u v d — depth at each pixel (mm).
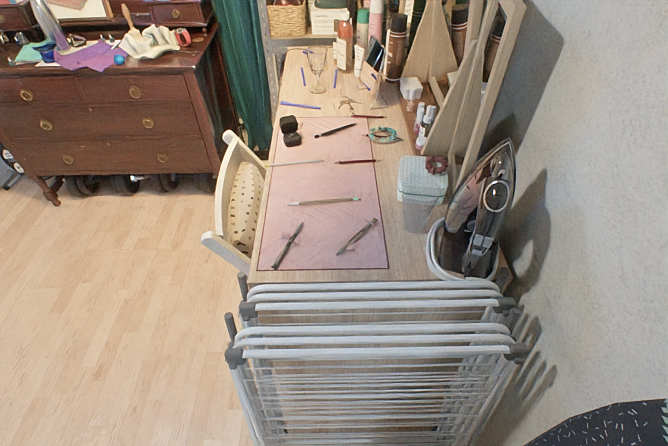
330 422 1277
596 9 557
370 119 1217
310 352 630
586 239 589
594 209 570
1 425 1278
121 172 1857
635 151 491
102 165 1823
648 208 472
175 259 1776
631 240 500
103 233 1897
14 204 2055
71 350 1465
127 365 1422
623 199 513
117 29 1748
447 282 729
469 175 734
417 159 969
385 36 1479
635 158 491
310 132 1167
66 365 1424
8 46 1626
